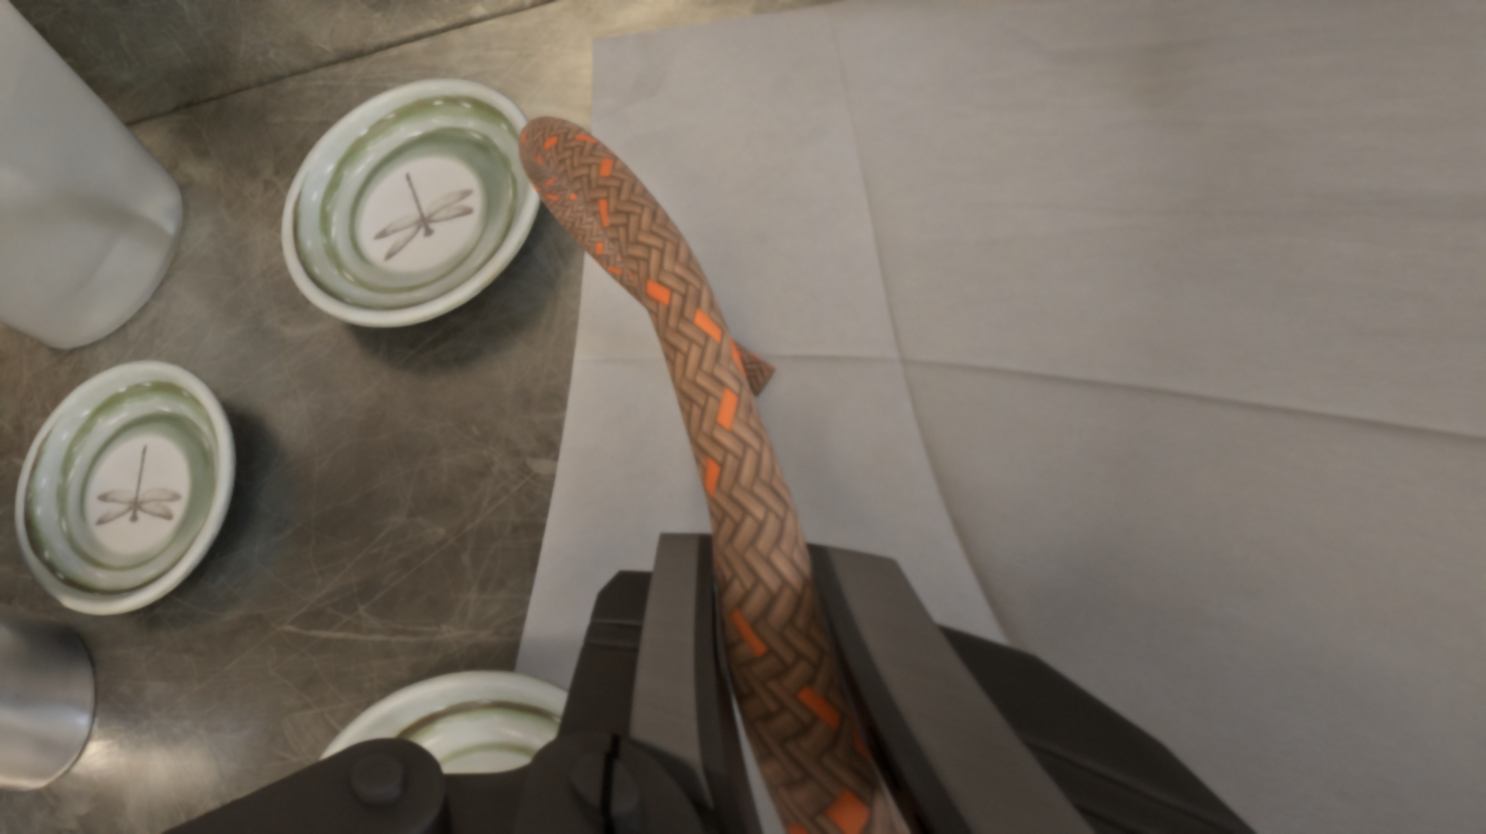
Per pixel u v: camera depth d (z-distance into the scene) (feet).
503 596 0.646
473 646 0.634
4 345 1.306
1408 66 0.527
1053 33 0.606
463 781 0.209
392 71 1.117
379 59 1.146
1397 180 0.501
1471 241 0.482
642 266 0.313
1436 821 0.409
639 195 0.336
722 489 0.253
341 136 1.014
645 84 0.843
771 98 0.724
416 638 0.672
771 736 0.245
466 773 0.212
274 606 0.783
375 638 0.697
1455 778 0.411
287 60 1.224
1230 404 0.472
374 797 0.194
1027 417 0.495
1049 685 0.211
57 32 1.278
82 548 0.939
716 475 0.256
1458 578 0.431
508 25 1.027
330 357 0.928
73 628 0.911
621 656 0.239
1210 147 0.533
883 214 0.600
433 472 0.768
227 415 0.970
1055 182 0.553
